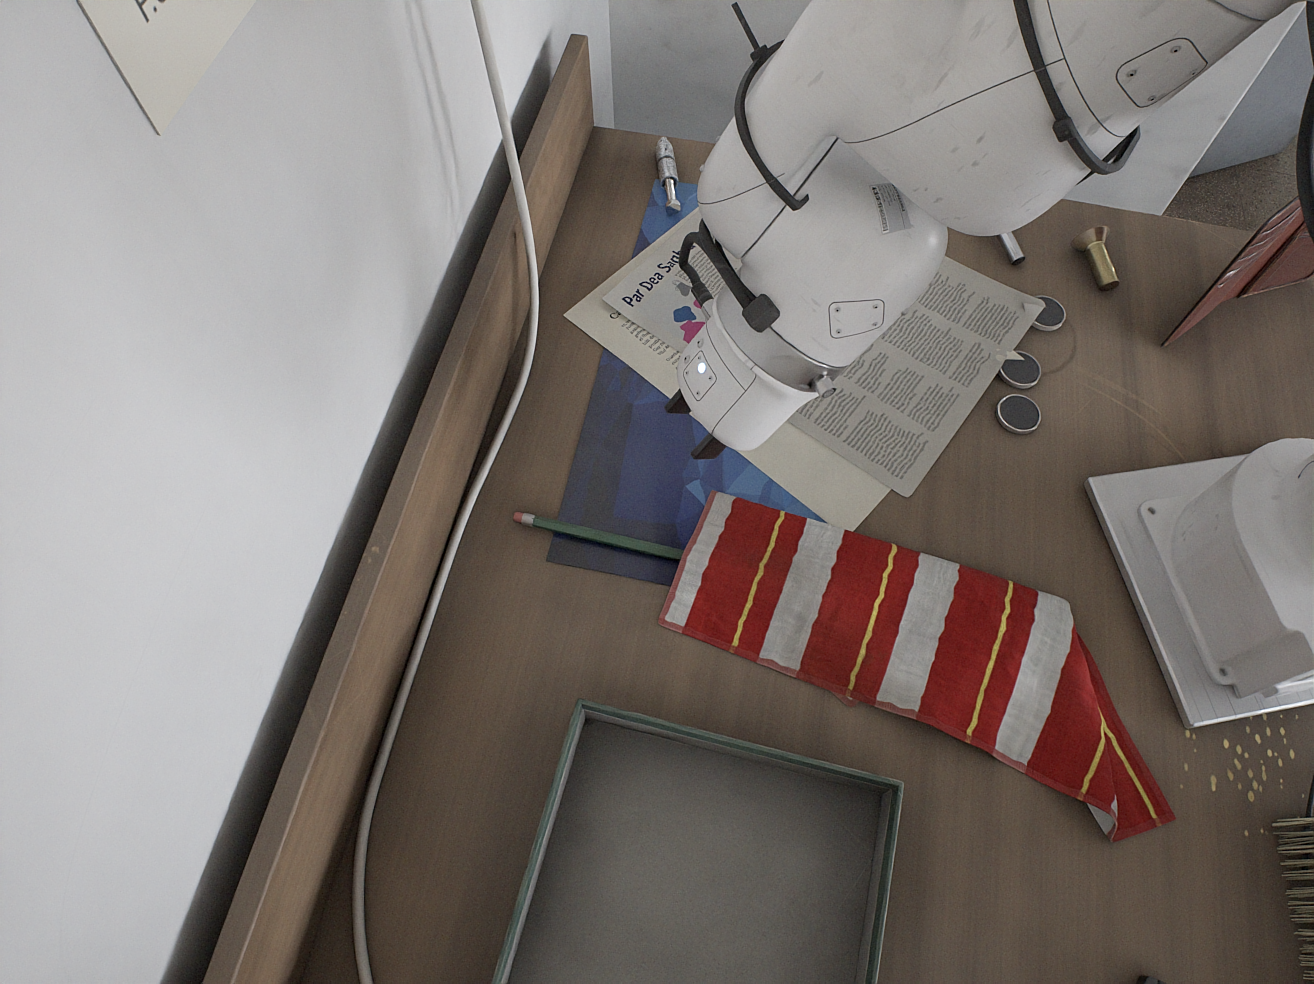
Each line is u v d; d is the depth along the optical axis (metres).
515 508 0.587
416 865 0.482
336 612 0.500
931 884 0.479
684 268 0.500
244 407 0.369
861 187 0.379
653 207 0.716
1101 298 0.676
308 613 0.465
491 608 0.553
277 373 0.391
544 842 0.469
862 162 0.386
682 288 0.674
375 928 0.467
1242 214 1.884
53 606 0.278
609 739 0.513
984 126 0.298
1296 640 0.464
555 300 0.670
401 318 0.516
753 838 0.487
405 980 0.455
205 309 0.330
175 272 0.309
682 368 0.478
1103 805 0.482
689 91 0.943
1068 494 0.595
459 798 0.499
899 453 0.607
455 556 0.570
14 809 0.275
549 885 0.475
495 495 0.591
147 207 0.288
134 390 0.299
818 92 0.322
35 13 0.228
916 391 0.632
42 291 0.251
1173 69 0.263
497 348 0.603
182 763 0.369
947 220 0.345
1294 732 0.518
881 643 0.531
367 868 0.481
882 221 0.377
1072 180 0.315
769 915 0.469
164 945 0.377
